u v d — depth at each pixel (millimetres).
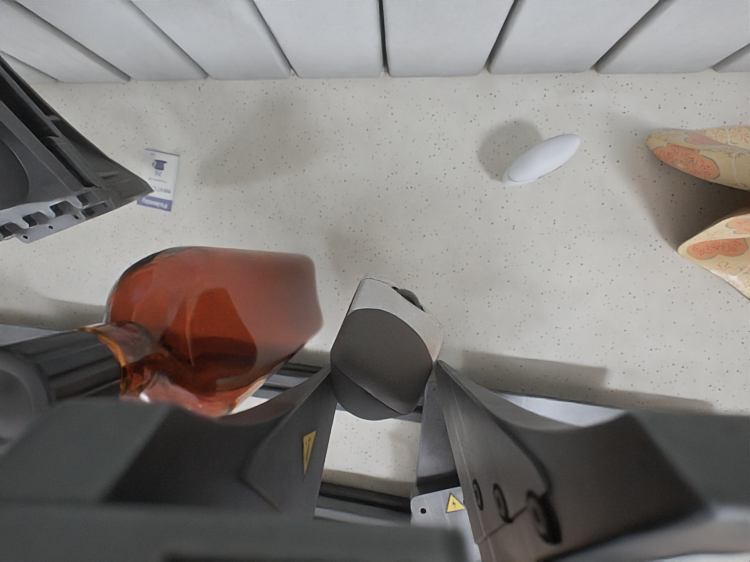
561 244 245
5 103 151
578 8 175
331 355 117
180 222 290
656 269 237
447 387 117
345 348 116
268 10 189
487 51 214
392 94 255
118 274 303
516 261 251
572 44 204
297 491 82
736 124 223
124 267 302
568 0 170
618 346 245
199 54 237
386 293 152
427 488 233
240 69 254
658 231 235
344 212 268
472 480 90
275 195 275
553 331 251
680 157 206
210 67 254
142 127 288
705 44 195
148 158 288
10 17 208
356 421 280
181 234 291
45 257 313
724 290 232
